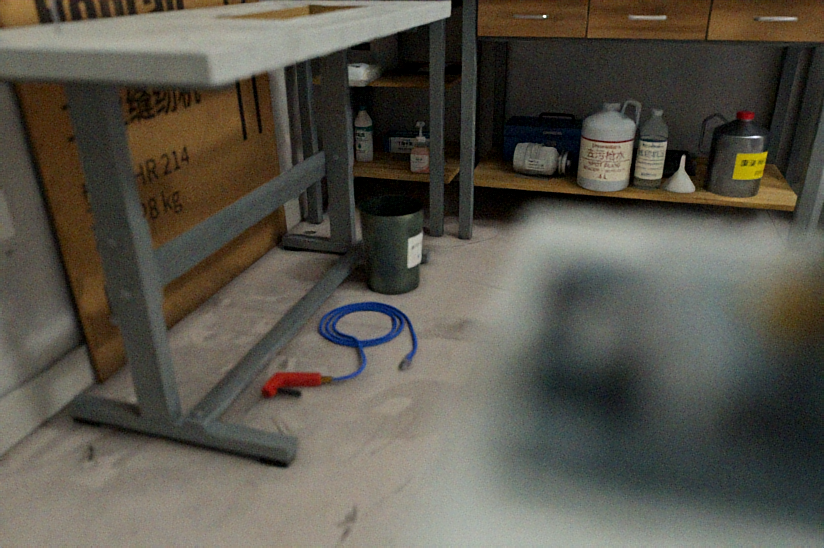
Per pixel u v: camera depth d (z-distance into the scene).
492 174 2.303
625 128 2.027
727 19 1.744
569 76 2.533
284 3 1.810
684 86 2.430
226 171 1.880
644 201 2.566
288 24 1.166
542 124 2.396
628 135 2.043
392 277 1.840
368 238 1.811
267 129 2.078
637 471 0.123
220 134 1.834
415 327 1.698
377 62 2.311
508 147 2.428
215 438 1.255
